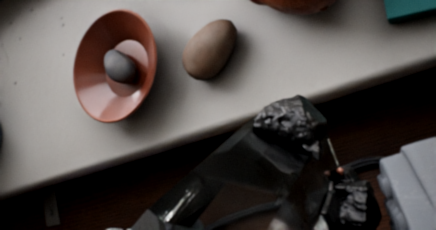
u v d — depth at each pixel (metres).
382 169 0.066
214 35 0.355
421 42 0.294
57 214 0.551
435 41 0.289
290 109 0.074
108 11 0.447
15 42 0.525
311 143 0.072
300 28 0.341
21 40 0.519
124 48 0.424
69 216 0.542
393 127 0.358
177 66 0.397
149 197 0.481
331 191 0.075
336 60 0.325
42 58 0.495
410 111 0.352
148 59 0.407
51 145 0.476
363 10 0.317
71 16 0.475
